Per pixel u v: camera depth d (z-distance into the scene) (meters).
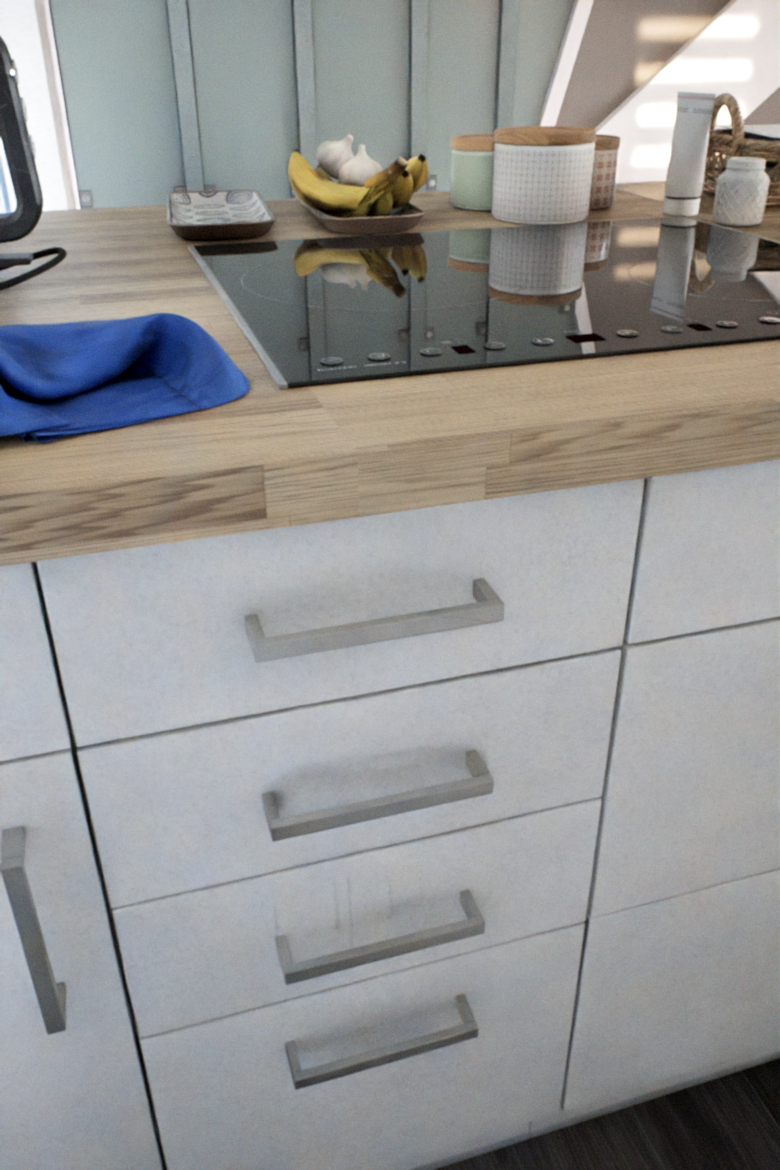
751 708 0.771
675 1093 1.143
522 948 0.831
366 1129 0.891
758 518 0.678
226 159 2.587
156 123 2.498
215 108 2.522
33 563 0.546
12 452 0.542
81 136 2.461
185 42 2.418
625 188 1.508
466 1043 0.873
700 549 0.675
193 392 0.613
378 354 0.690
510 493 0.580
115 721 0.600
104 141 2.482
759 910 0.912
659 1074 1.001
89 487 0.501
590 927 0.846
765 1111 1.123
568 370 0.671
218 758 0.637
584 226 1.174
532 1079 0.934
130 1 2.356
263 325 0.768
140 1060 0.771
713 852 0.847
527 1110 0.958
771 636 0.739
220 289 0.881
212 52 2.459
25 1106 0.740
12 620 0.547
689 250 1.034
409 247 1.060
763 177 1.160
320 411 0.599
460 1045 0.872
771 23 2.835
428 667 0.653
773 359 0.691
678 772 0.782
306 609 0.602
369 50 2.565
